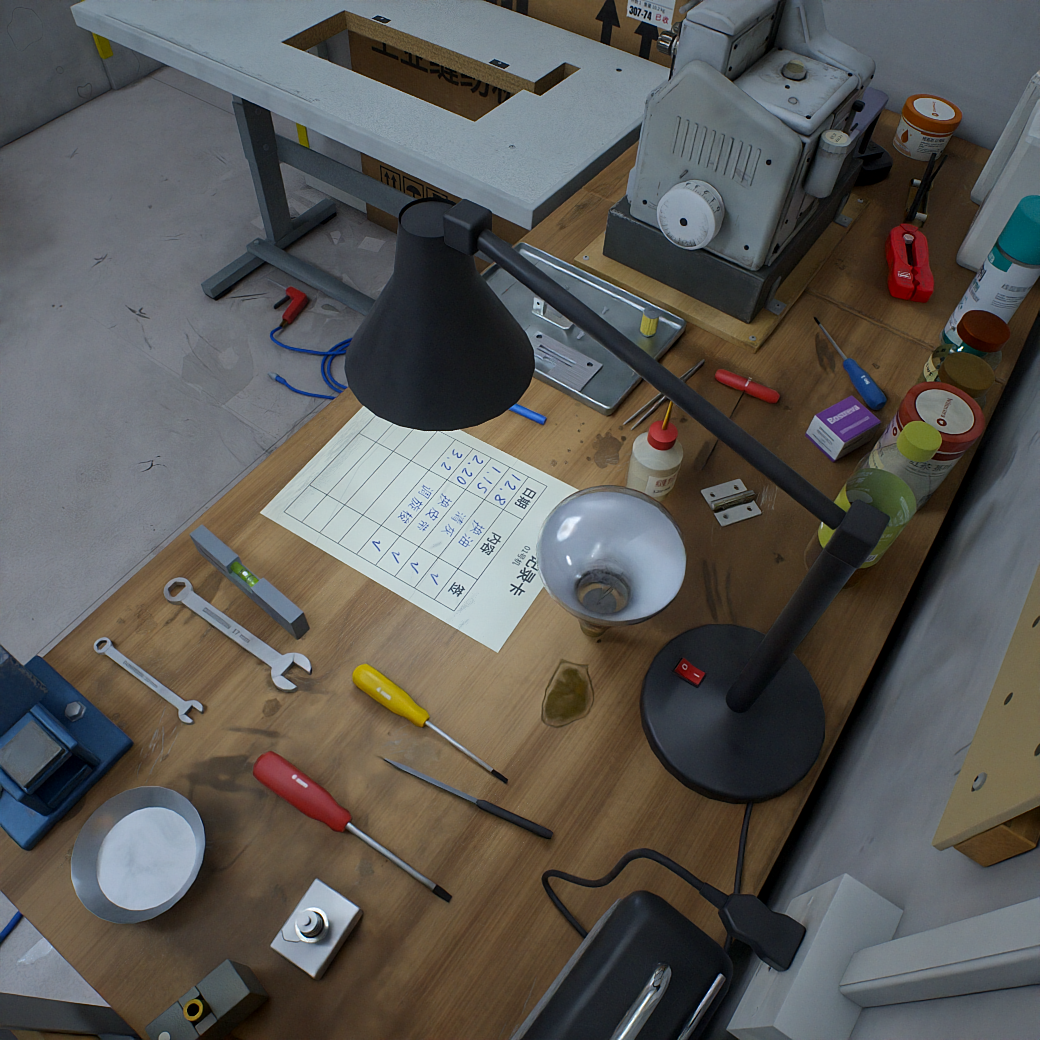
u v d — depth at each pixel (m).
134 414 1.979
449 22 1.604
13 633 1.639
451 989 0.611
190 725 0.719
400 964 0.619
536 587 0.811
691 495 0.883
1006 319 0.965
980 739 0.374
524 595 0.806
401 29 1.580
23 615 1.663
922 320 1.061
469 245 0.507
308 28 1.576
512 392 0.606
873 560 0.772
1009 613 0.527
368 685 0.726
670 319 1.028
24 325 2.142
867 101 1.041
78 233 2.366
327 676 0.751
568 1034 0.466
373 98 1.428
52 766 0.630
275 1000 0.601
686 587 0.818
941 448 0.782
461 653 0.769
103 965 0.607
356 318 2.194
